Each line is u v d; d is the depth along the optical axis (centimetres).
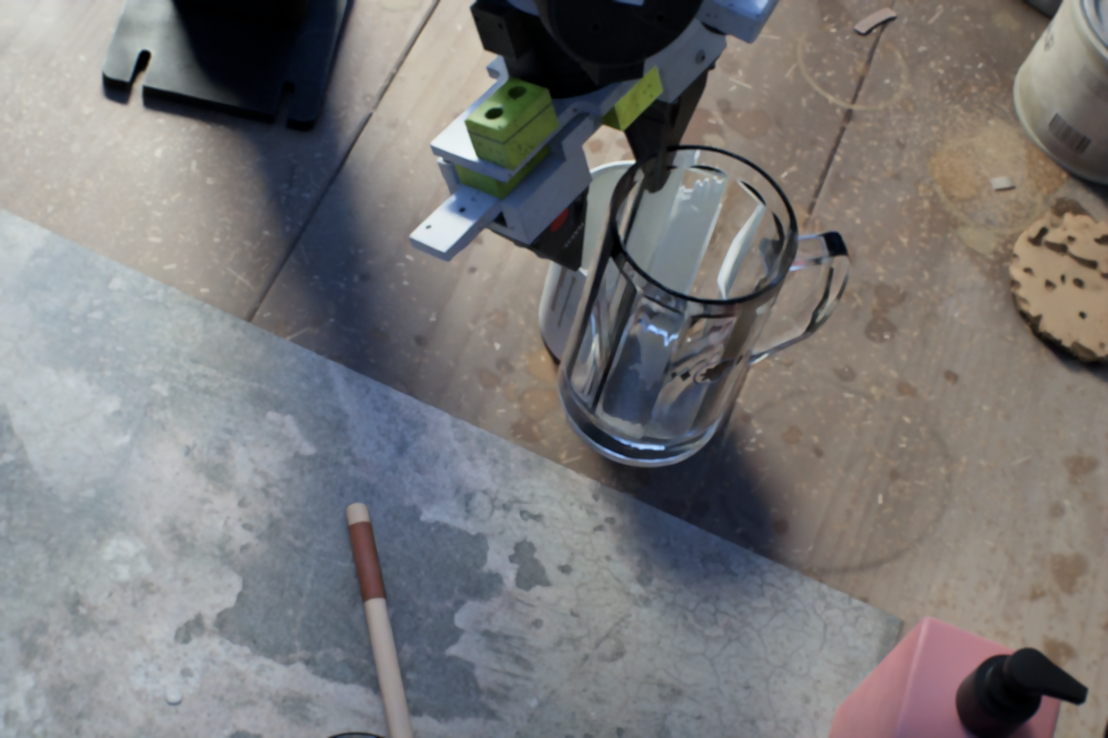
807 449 112.7
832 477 112.2
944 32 131.0
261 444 105.7
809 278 118.6
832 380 115.4
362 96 118.4
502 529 106.3
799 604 107.7
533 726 101.2
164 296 108.9
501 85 79.6
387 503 105.6
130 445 104.1
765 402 113.7
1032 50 128.6
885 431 114.5
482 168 80.0
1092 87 121.4
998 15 132.9
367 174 115.7
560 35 69.3
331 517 104.5
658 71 85.0
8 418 103.3
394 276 112.6
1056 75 123.8
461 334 111.7
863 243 120.8
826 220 121.0
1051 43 124.4
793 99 125.2
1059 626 110.5
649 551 107.4
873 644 107.5
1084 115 123.3
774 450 112.3
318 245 112.6
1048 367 119.2
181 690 98.1
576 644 103.9
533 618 104.1
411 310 111.8
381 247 113.4
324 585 102.5
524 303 113.6
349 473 106.0
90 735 96.0
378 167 116.1
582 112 81.4
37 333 106.1
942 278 120.8
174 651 99.1
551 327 110.7
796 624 107.1
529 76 81.1
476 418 109.3
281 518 103.9
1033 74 126.6
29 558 99.8
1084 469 116.1
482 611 103.7
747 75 125.4
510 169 79.0
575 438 110.0
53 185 110.9
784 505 110.6
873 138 125.1
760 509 110.2
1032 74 126.8
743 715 103.9
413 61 120.5
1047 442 116.5
